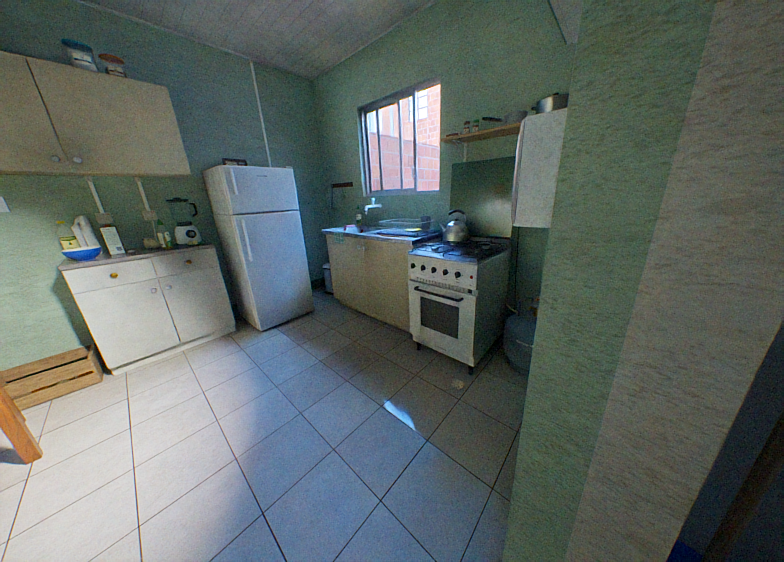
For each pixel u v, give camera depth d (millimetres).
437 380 1615
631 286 220
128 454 1215
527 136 270
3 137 1349
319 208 3173
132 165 1715
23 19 1493
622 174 206
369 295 2335
